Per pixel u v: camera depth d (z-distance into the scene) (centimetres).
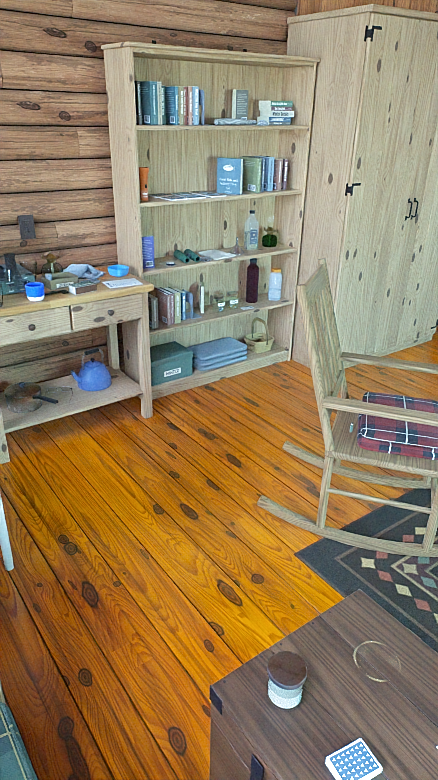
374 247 361.1
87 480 271.9
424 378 383.5
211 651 187.7
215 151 335.4
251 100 336.8
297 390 363.5
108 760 156.8
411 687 128.5
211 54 284.8
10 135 272.9
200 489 266.8
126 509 252.6
